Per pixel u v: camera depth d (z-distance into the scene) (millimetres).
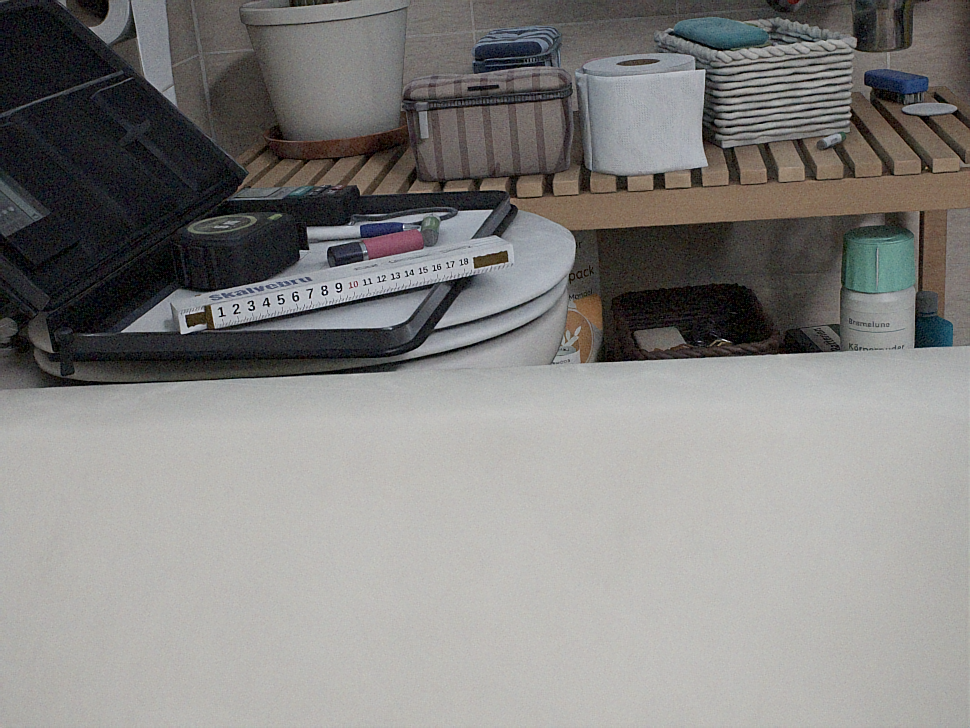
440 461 512
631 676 483
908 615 466
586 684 485
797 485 488
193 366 943
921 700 456
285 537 515
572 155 1384
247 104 1753
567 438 506
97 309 945
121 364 956
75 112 1071
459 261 925
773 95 1337
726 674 478
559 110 1285
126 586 519
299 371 936
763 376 517
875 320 1332
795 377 513
